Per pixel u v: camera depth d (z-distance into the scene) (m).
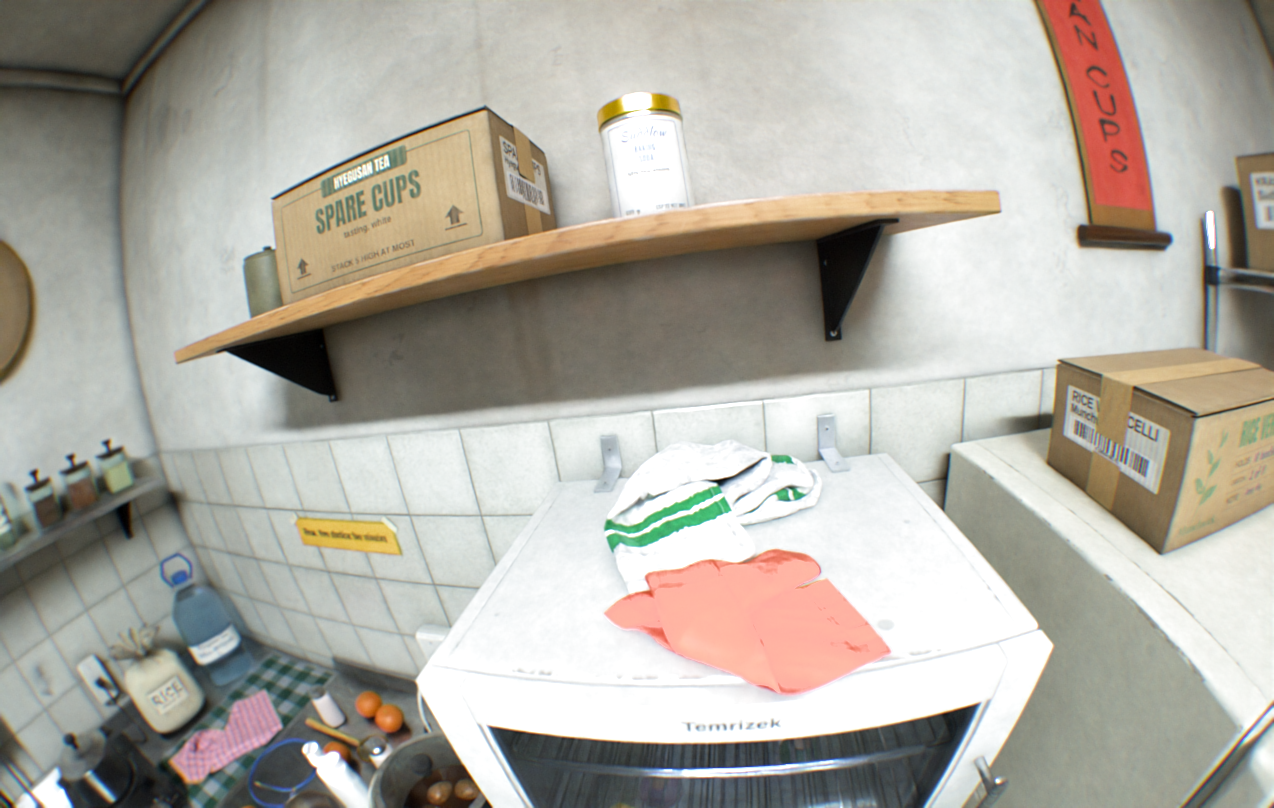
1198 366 0.229
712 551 0.382
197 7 0.543
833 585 0.320
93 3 0.293
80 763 0.266
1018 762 0.266
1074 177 0.416
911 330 0.533
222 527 0.904
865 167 0.493
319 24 0.549
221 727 0.670
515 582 0.400
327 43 0.558
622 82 0.519
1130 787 0.106
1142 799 0.087
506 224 0.390
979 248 0.485
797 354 0.571
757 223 0.315
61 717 0.356
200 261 0.719
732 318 0.575
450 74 0.548
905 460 0.569
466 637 0.327
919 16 0.411
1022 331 0.497
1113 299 0.443
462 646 0.316
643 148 0.377
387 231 0.398
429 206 0.386
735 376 0.593
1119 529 0.248
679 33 0.487
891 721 0.220
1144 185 0.369
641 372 0.614
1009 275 0.483
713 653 0.259
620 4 0.486
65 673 0.431
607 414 0.634
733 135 0.514
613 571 0.400
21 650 0.321
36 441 0.516
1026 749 0.261
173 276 0.749
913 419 0.553
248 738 0.647
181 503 0.938
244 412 0.785
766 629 0.290
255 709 0.756
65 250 0.589
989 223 0.473
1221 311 0.362
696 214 0.321
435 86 0.557
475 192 0.376
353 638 0.886
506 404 0.661
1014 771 0.266
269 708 0.770
